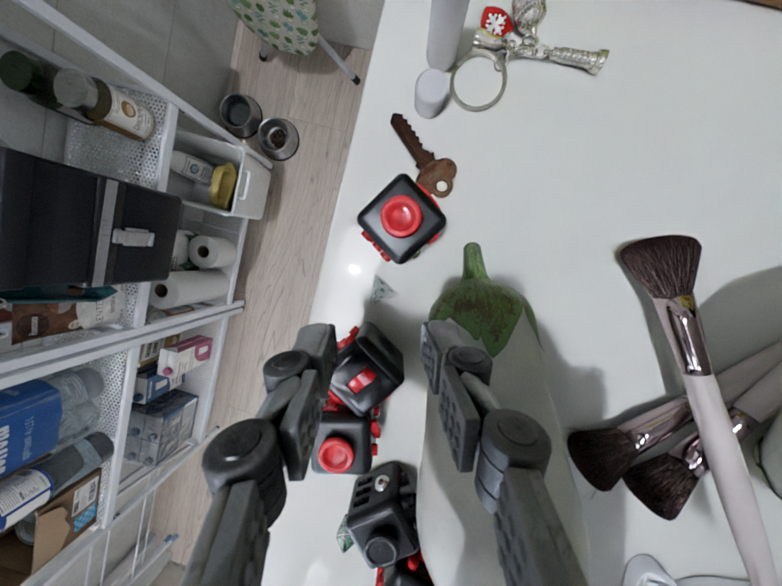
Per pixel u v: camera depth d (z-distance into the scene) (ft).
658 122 0.460
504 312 0.354
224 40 3.234
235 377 3.873
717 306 0.486
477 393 0.212
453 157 0.486
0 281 1.217
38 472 1.895
